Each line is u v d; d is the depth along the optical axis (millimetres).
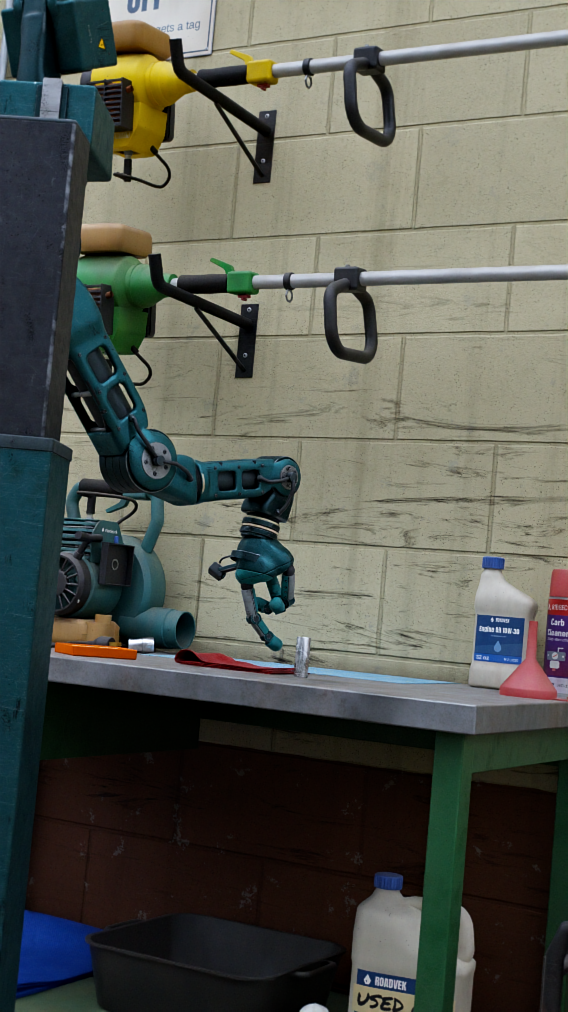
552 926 2390
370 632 2682
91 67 1917
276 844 2729
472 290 2655
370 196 2779
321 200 2831
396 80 2778
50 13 1890
